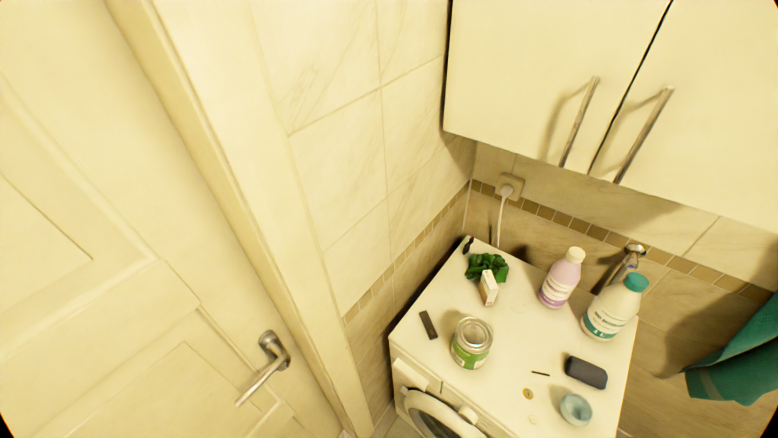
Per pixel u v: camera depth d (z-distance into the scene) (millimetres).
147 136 390
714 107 442
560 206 996
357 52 468
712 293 855
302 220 496
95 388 472
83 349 428
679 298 921
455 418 916
